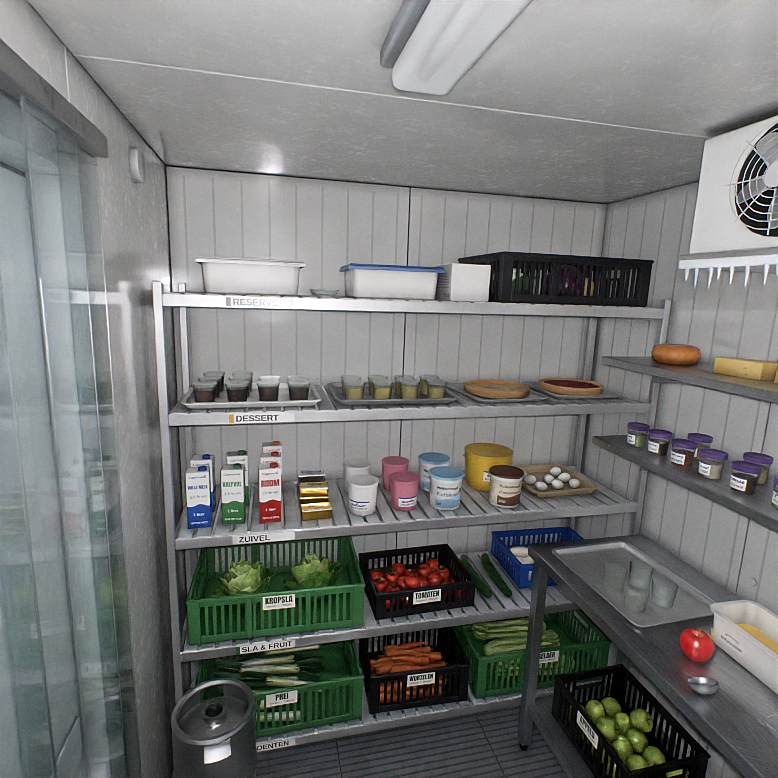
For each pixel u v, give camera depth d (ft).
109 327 3.700
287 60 3.014
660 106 3.527
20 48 2.415
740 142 3.732
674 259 5.994
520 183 6.070
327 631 5.790
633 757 5.418
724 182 3.867
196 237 5.987
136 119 4.191
